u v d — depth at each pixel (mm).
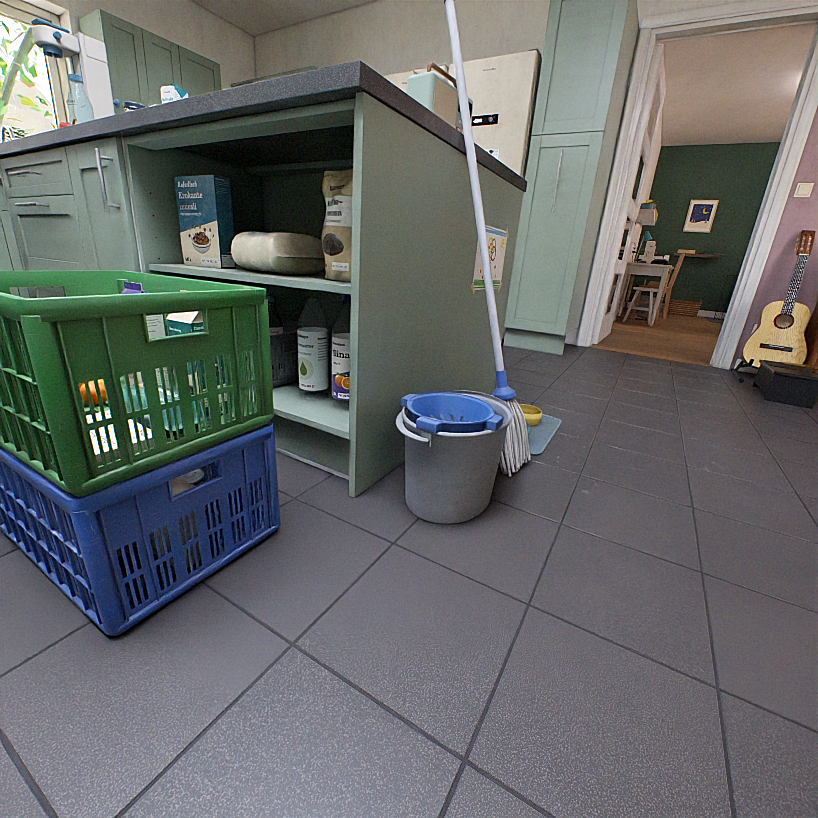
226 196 1197
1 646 591
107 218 1276
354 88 715
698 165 6526
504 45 3043
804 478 1310
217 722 521
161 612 673
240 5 3603
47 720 505
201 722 519
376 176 809
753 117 5175
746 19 2360
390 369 1035
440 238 1098
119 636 625
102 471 544
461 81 1017
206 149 1244
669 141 6425
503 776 486
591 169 2478
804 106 2334
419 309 1091
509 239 1576
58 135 1242
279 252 1063
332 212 968
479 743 520
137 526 610
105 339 509
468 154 1058
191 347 617
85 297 476
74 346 483
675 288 7158
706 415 1862
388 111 793
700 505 1111
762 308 2709
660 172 6805
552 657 645
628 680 614
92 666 576
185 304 585
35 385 475
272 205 1555
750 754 522
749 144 6142
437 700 569
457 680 599
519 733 534
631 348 3426
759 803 471
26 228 1602
